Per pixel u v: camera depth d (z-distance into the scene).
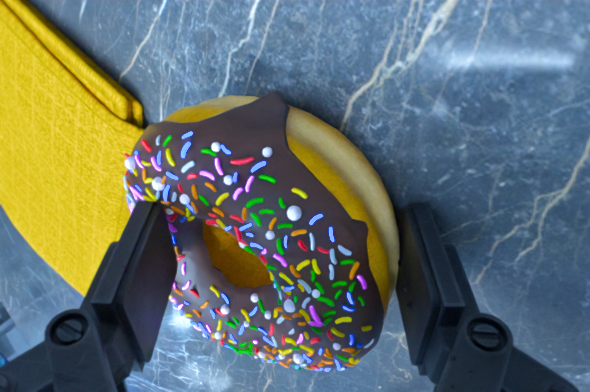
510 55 0.102
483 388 0.086
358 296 0.118
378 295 0.122
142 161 0.124
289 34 0.134
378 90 0.126
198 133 0.116
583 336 0.126
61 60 0.196
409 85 0.120
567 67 0.096
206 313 0.158
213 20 0.148
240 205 0.113
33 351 0.096
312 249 0.111
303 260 0.113
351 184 0.120
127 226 0.120
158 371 0.375
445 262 0.110
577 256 0.116
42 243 0.338
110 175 0.218
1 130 0.284
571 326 0.127
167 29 0.163
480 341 0.095
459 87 0.113
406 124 0.126
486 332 0.097
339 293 0.115
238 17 0.141
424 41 0.112
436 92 0.117
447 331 0.103
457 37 0.107
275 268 0.120
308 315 0.119
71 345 0.093
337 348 0.124
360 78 0.127
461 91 0.113
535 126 0.107
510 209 0.121
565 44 0.094
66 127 0.216
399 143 0.131
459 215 0.131
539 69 0.100
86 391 0.084
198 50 0.159
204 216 0.125
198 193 0.116
